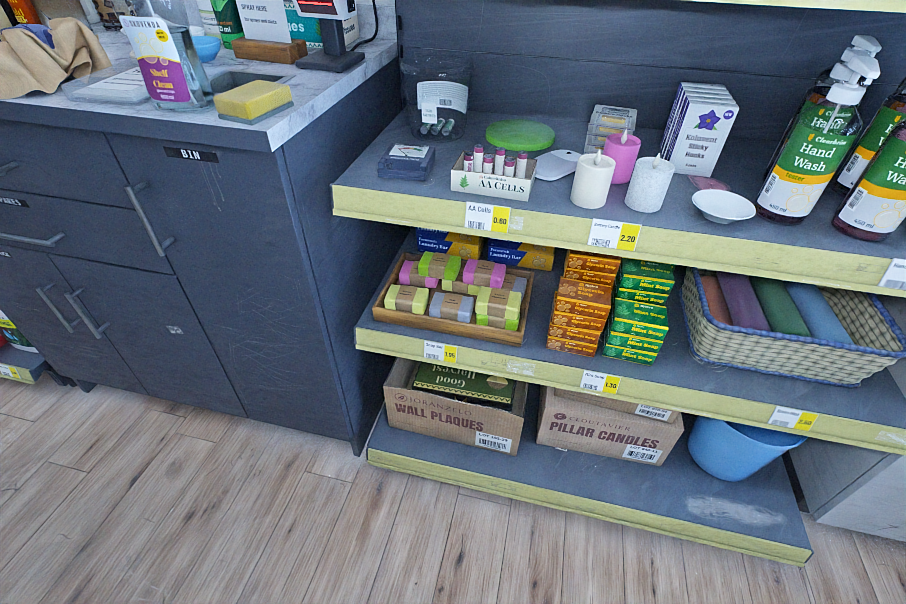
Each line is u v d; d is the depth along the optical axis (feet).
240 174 2.209
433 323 2.866
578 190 2.133
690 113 2.250
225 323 3.062
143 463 3.964
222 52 2.908
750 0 1.425
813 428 2.519
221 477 3.879
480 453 3.617
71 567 3.347
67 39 2.316
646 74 2.746
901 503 3.041
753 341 2.538
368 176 2.372
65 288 3.238
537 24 2.707
